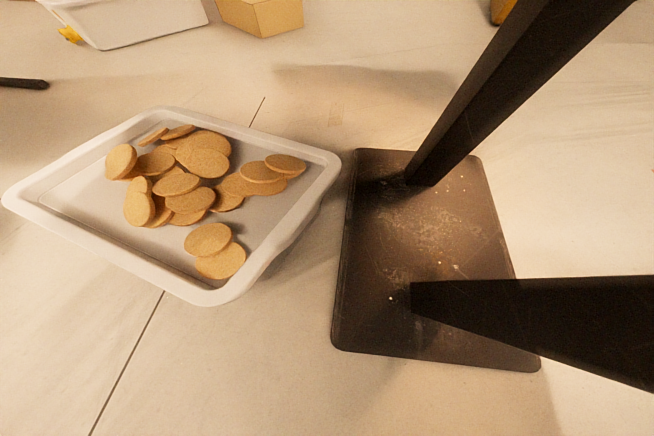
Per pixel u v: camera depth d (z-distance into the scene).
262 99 0.794
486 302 0.224
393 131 0.702
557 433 0.335
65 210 0.315
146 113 0.397
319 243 0.500
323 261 0.478
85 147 0.351
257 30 1.030
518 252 0.488
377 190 0.563
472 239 0.491
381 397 0.358
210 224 0.295
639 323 0.114
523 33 0.228
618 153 0.649
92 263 0.476
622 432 0.336
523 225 0.523
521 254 0.485
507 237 0.507
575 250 0.490
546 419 0.344
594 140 0.679
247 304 0.432
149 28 1.016
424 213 0.527
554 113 0.750
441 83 0.849
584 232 0.514
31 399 0.357
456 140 0.390
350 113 0.751
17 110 0.762
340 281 0.443
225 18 1.133
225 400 0.356
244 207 0.324
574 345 0.141
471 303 0.246
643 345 0.111
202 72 0.894
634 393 0.360
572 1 0.199
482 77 0.290
